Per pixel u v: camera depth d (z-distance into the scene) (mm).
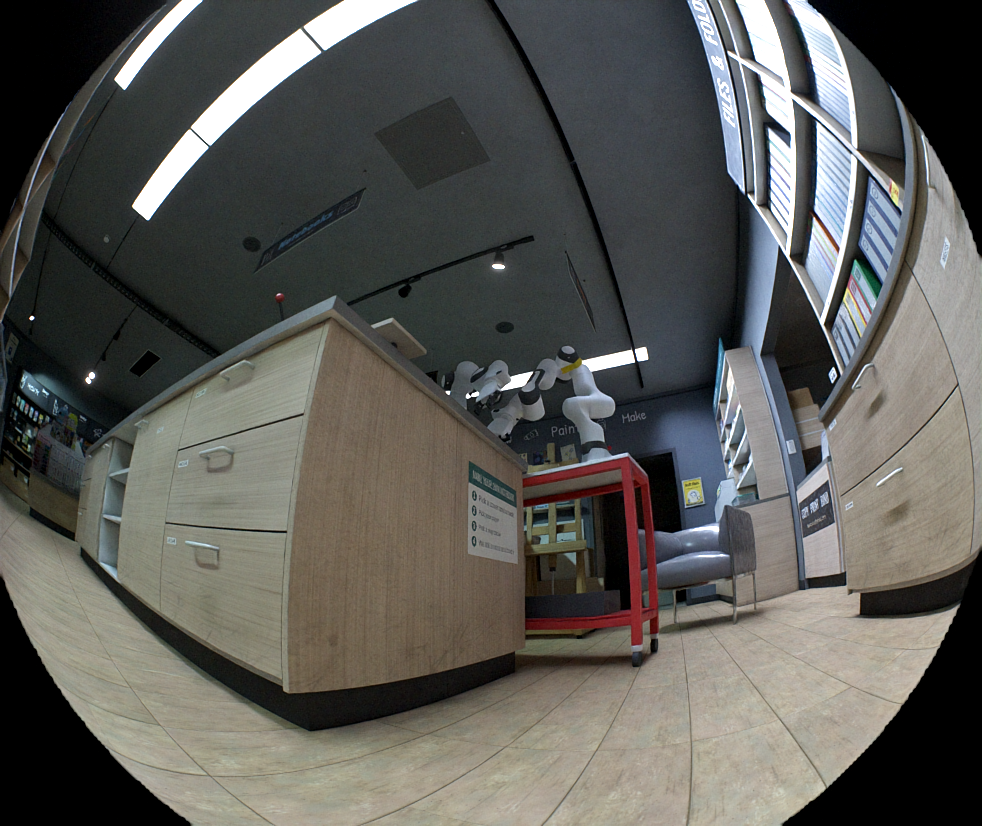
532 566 3176
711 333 4339
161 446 1081
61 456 2585
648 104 2038
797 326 4051
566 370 2156
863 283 840
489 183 2770
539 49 1756
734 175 1704
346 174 2615
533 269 3600
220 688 601
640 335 4450
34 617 193
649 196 2776
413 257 3455
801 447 2836
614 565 9044
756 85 980
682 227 3018
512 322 4302
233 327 4190
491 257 3473
